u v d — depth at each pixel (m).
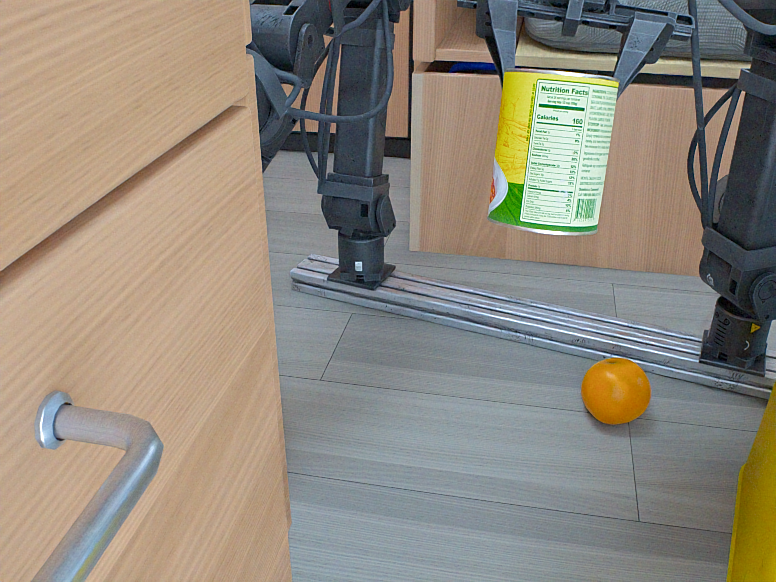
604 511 0.687
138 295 0.274
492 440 0.775
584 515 0.683
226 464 0.377
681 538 0.657
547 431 0.787
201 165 0.316
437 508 0.692
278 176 1.448
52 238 0.232
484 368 0.888
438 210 1.122
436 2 0.992
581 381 0.864
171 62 0.281
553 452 0.759
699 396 0.838
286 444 0.770
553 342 0.915
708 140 0.995
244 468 0.404
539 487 0.715
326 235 1.213
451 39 1.089
